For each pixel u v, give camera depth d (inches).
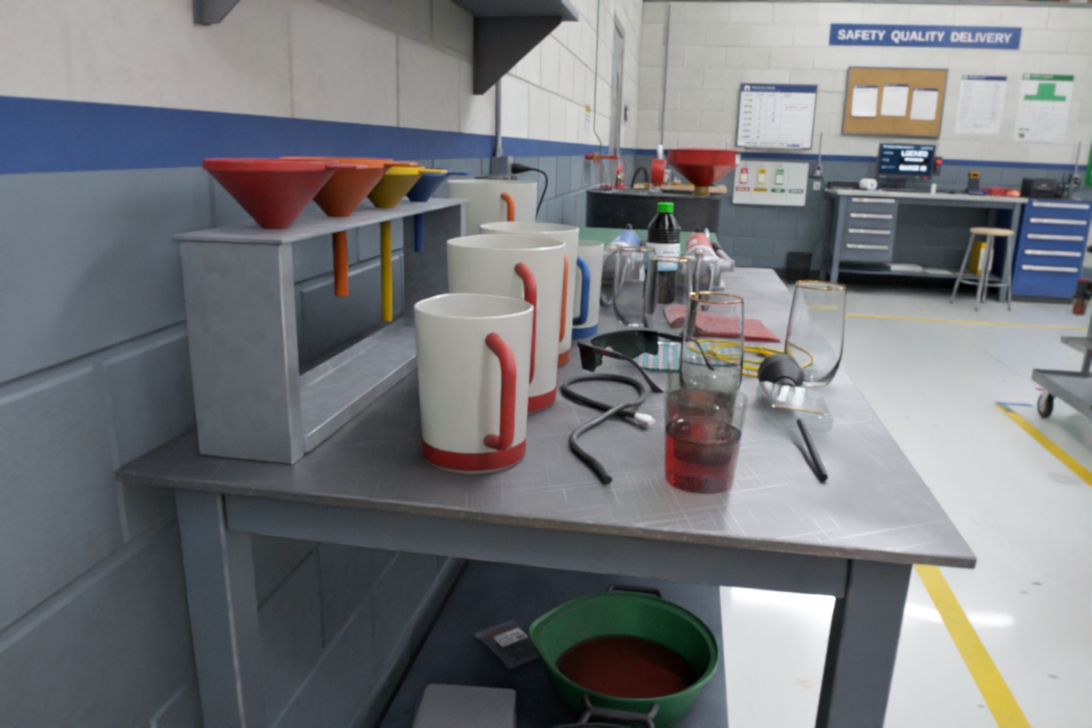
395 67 55.58
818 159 297.11
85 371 27.93
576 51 138.51
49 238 25.77
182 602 34.57
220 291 28.19
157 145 30.82
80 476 27.94
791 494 28.00
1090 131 278.69
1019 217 271.66
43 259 25.58
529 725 55.26
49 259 25.84
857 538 24.83
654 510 26.53
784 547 24.73
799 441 33.24
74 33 26.08
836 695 27.26
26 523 25.58
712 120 300.91
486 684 59.47
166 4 30.63
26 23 24.08
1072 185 282.58
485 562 77.23
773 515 26.33
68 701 27.89
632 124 283.23
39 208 25.25
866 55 285.64
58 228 26.12
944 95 283.43
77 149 26.67
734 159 127.39
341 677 53.04
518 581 73.97
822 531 25.26
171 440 31.58
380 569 59.23
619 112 234.77
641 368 39.69
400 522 28.74
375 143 52.63
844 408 37.74
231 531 30.61
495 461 29.15
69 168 26.38
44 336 25.86
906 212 297.20
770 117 296.09
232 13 35.15
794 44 288.98
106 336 28.81
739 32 291.23
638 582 74.27
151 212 30.81
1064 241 267.65
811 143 295.76
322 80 44.39
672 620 63.27
